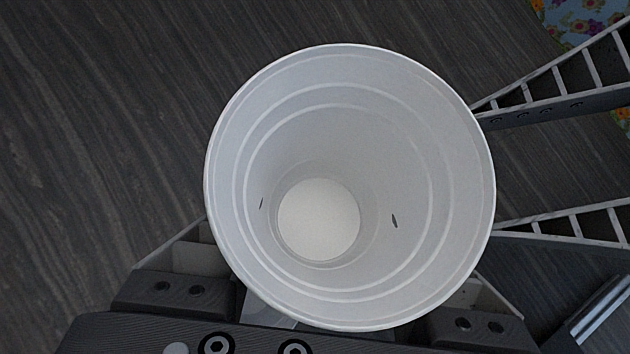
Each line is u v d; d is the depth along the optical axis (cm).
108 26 44.3
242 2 49.6
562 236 12.8
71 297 35.8
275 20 50.0
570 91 15.2
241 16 48.9
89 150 39.9
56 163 38.8
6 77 40.1
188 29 46.6
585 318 45.8
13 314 34.4
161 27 45.8
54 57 41.8
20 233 36.3
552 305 47.6
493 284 46.5
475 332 10.4
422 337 10.8
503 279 47.0
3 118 38.9
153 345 8.1
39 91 40.4
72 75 41.7
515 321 11.0
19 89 40.0
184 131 42.9
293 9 51.2
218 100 44.9
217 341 8.3
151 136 41.8
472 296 12.7
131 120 41.8
